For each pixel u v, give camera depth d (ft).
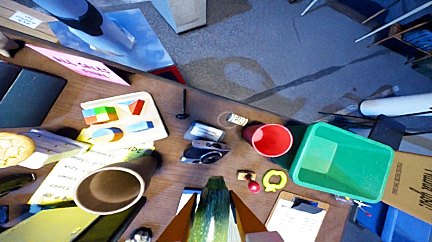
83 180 0.515
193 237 0.293
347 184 0.930
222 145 0.820
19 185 0.666
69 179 0.760
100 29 0.993
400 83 4.899
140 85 0.870
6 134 0.513
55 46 0.788
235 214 0.308
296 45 4.058
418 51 5.157
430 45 4.097
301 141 0.772
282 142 0.775
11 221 0.699
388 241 1.551
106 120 0.717
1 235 0.521
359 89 4.467
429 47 4.142
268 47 3.852
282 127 0.719
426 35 3.825
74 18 0.854
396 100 3.552
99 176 0.588
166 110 0.892
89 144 0.781
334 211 1.113
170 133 0.888
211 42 3.508
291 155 0.790
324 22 4.345
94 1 3.004
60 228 0.562
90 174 0.516
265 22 3.886
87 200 0.531
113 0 3.086
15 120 0.640
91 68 0.678
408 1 5.307
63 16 0.829
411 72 5.064
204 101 0.949
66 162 0.762
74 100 0.790
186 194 0.850
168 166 0.872
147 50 1.359
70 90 0.789
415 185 0.742
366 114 4.282
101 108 0.718
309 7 3.860
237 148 0.976
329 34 4.355
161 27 3.269
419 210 0.700
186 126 0.912
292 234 1.006
